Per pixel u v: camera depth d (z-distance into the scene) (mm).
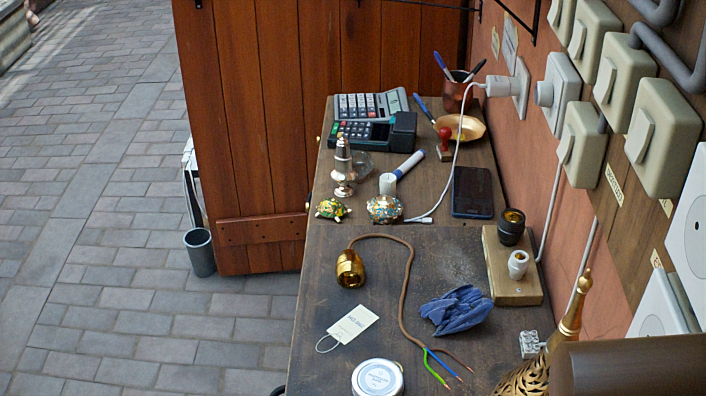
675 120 376
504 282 832
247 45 1559
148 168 2591
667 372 150
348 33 1584
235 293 2013
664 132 387
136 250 2170
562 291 781
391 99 1387
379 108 1367
